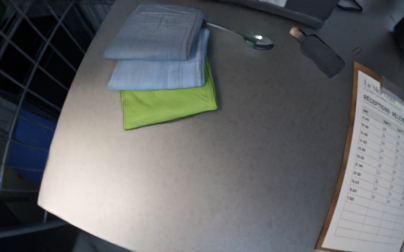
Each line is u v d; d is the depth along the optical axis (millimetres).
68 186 283
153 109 295
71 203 277
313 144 299
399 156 286
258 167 292
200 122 307
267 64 329
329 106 313
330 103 314
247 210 277
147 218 275
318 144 299
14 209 1080
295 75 325
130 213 276
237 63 329
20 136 1014
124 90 308
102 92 318
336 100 316
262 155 296
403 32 321
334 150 296
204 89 304
